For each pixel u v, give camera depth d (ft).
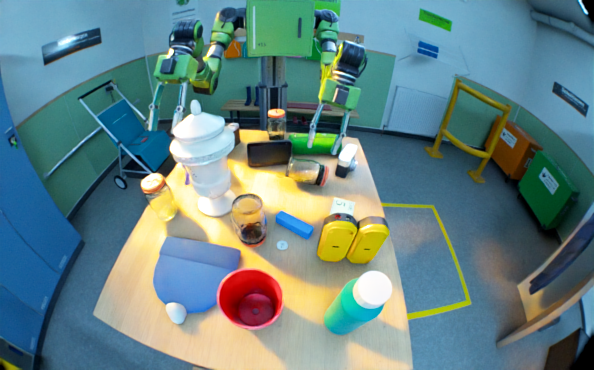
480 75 6.105
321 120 8.559
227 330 1.038
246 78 7.798
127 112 5.058
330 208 1.876
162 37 6.540
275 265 1.430
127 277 1.197
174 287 1.156
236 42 6.700
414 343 2.628
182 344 0.915
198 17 6.099
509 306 2.516
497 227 4.583
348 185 2.126
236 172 2.236
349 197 1.990
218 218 1.741
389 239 1.604
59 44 2.566
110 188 5.553
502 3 3.308
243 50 6.891
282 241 1.587
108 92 5.459
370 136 8.617
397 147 8.035
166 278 1.201
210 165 1.405
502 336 2.000
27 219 1.860
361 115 8.426
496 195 5.808
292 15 2.328
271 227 1.696
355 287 0.759
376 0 5.291
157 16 5.876
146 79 7.538
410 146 8.197
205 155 1.283
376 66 6.987
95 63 4.421
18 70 1.413
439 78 6.769
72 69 3.507
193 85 2.242
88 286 2.951
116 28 4.731
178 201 1.865
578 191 2.204
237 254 1.425
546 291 1.668
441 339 2.545
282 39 2.544
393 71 7.012
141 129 5.561
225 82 7.935
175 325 1.006
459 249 4.181
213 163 1.409
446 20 5.066
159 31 6.344
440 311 3.033
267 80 3.536
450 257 4.037
